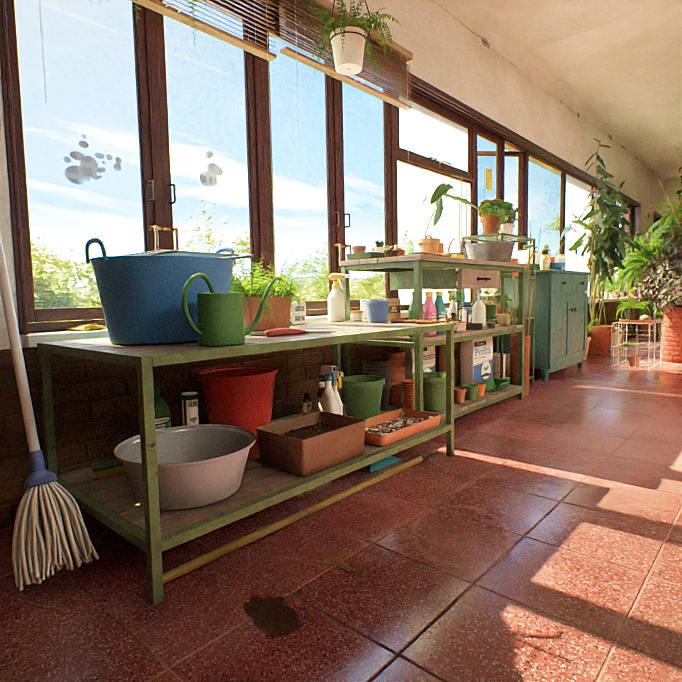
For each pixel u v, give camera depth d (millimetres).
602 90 4996
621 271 6160
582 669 900
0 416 1511
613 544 1341
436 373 2668
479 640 980
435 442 2297
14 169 1513
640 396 3207
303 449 1479
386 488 1761
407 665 917
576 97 5139
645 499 1626
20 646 989
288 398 2383
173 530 1169
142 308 1310
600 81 4781
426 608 1083
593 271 5272
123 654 960
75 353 1308
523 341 3159
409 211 3288
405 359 2840
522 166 4634
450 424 2073
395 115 3100
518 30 3822
